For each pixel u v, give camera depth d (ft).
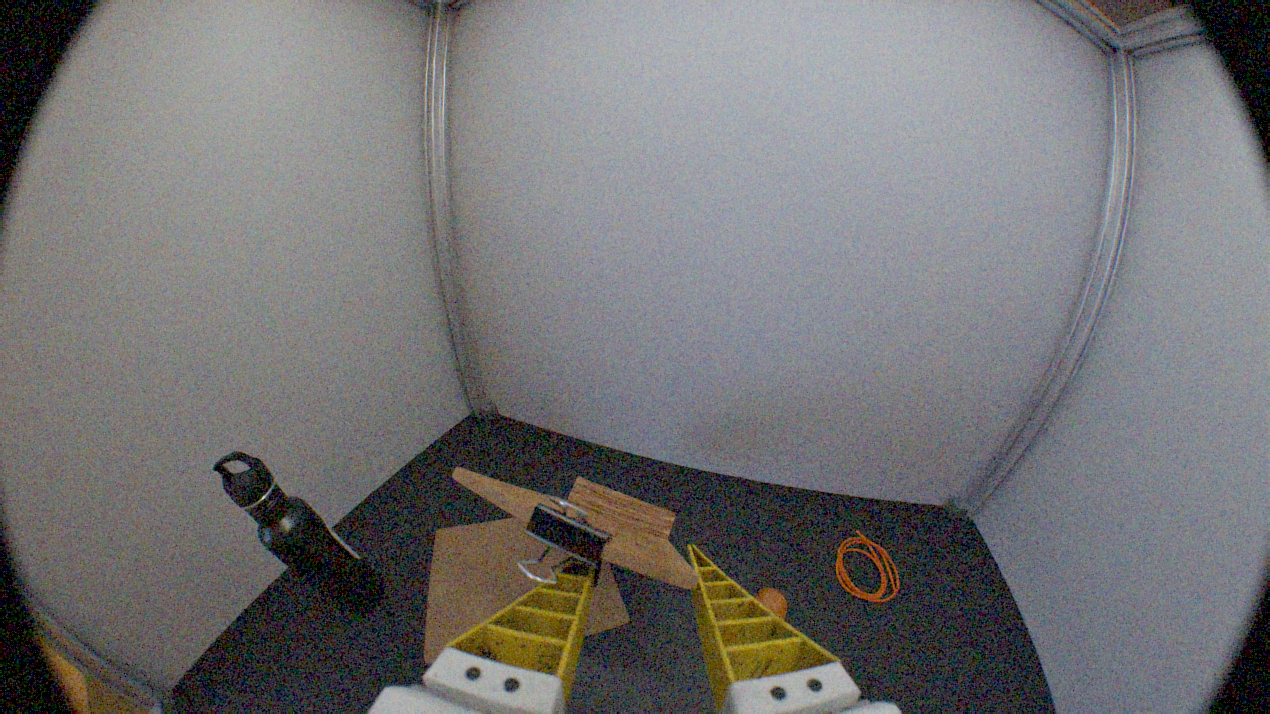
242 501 0.358
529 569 1.107
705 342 1.392
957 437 1.093
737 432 1.567
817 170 0.878
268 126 0.394
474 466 1.670
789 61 0.687
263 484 0.434
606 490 0.944
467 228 1.509
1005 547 0.787
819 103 0.739
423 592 0.897
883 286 0.982
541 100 1.035
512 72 0.978
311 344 0.911
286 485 0.784
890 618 0.792
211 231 0.343
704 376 1.477
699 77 0.830
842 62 0.613
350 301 1.086
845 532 1.274
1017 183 0.501
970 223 0.694
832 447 1.409
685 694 0.676
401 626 0.730
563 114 1.052
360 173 0.914
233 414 0.546
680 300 1.336
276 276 0.677
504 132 1.160
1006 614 0.540
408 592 0.873
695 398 1.554
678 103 0.912
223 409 0.501
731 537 1.327
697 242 1.186
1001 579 0.710
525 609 0.254
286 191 0.600
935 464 1.209
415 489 1.415
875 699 0.512
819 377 1.271
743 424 1.531
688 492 1.613
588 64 0.899
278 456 0.757
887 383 1.151
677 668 0.768
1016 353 0.786
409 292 1.450
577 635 0.241
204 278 0.364
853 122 0.727
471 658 0.166
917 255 0.863
